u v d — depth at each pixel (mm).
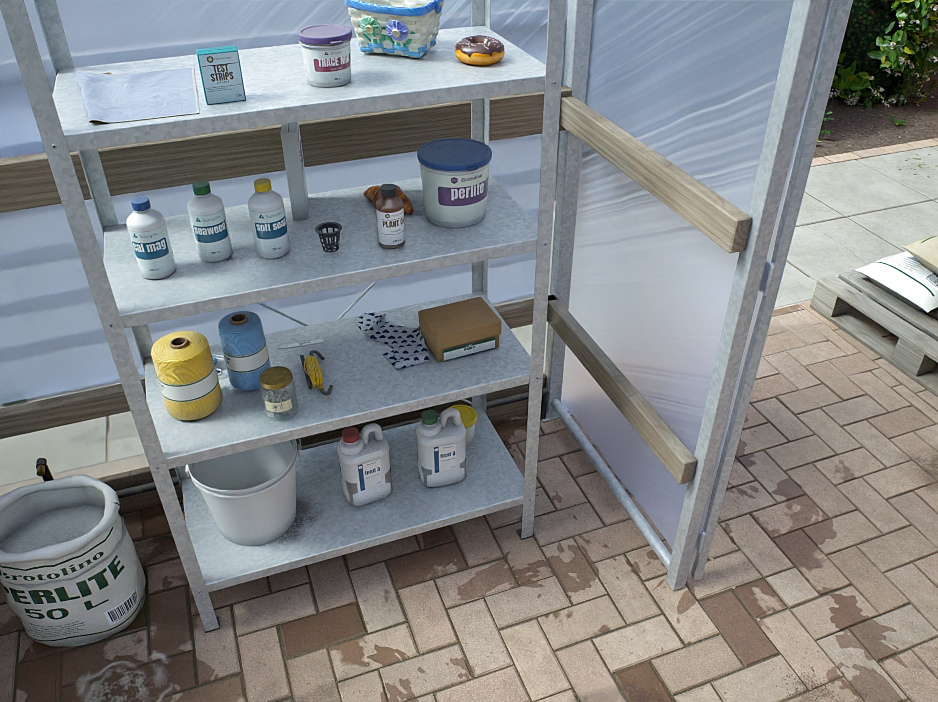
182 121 1354
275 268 1653
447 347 1993
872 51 5135
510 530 2371
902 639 2059
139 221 1544
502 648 2049
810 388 2919
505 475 2307
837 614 2124
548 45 1509
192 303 1551
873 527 2374
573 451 2656
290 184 1781
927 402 2852
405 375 1976
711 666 2002
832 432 2722
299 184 1785
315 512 2192
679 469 1935
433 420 2142
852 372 2999
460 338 1994
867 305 3119
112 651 2040
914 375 2946
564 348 2657
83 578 1921
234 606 2155
